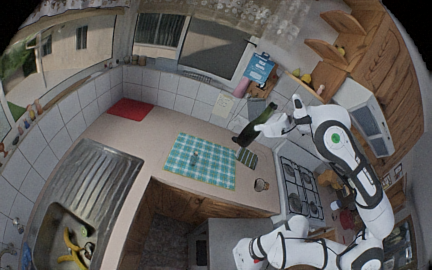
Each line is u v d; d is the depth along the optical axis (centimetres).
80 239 45.5
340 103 40.6
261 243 52.9
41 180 34.2
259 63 60.0
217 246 66.0
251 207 77.2
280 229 49.8
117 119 80.0
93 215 45.4
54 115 34.9
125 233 47.1
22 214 17.8
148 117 90.4
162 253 115.6
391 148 31.5
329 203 107.3
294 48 51.9
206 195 73.5
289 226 45.2
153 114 93.9
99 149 63.4
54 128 37.9
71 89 40.5
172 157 77.3
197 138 92.9
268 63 58.6
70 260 34.3
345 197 108.9
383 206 15.2
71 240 42.2
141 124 84.4
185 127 96.1
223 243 67.9
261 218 84.4
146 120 88.1
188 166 77.5
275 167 106.1
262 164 100.7
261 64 60.2
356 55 23.8
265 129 36.5
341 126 20.6
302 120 32.6
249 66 62.8
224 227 73.6
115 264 37.9
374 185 16.3
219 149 93.7
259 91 79.9
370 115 29.5
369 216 18.7
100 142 65.7
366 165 17.6
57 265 28.3
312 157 107.4
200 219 114.9
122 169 63.2
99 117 75.4
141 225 79.4
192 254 112.3
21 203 18.2
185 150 83.4
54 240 34.6
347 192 107.8
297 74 58.4
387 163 53.9
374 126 31.9
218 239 68.5
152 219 120.6
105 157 62.5
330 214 98.4
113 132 73.0
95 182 53.6
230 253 65.5
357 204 22.3
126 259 55.5
